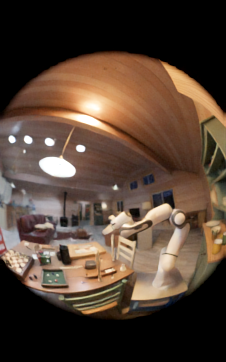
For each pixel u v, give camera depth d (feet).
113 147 9.407
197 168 5.187
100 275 1.007
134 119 3.334
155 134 4.080
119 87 1.363
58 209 15.238
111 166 15.464
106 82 1.137
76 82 0.939
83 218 26.275
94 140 8.083
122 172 17.540
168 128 2.903
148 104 1.917
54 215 14.241
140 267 3.052
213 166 1.133
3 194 4.540
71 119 2.729
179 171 8.853
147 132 4.218
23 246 0.970
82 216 26.977
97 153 12.584
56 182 12.785
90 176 15.562
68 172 2.762
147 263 3.301
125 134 4.906
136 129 4.310
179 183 8.777
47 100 1.405
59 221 14.499
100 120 3.889
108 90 1.581
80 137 7.548
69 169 2.590
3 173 4.454
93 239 8.910
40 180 10.860
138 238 5.630
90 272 1.229
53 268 0.907
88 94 1.796
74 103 2.316
